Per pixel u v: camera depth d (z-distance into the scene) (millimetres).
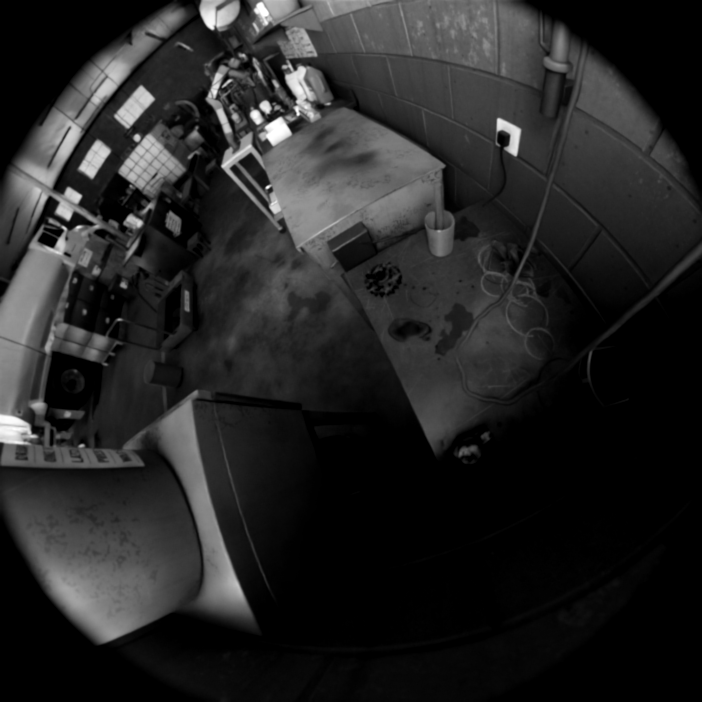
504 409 509
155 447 339
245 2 828
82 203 8274
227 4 773
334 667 135
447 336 609
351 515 595
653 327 290
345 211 690
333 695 96
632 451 226
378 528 567
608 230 319
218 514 264
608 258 354
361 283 750
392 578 300
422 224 835
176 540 221
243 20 1297
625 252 303
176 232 2418
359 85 884
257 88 2032
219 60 3858
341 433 1315
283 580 277
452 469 517
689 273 169
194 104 3428
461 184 793
